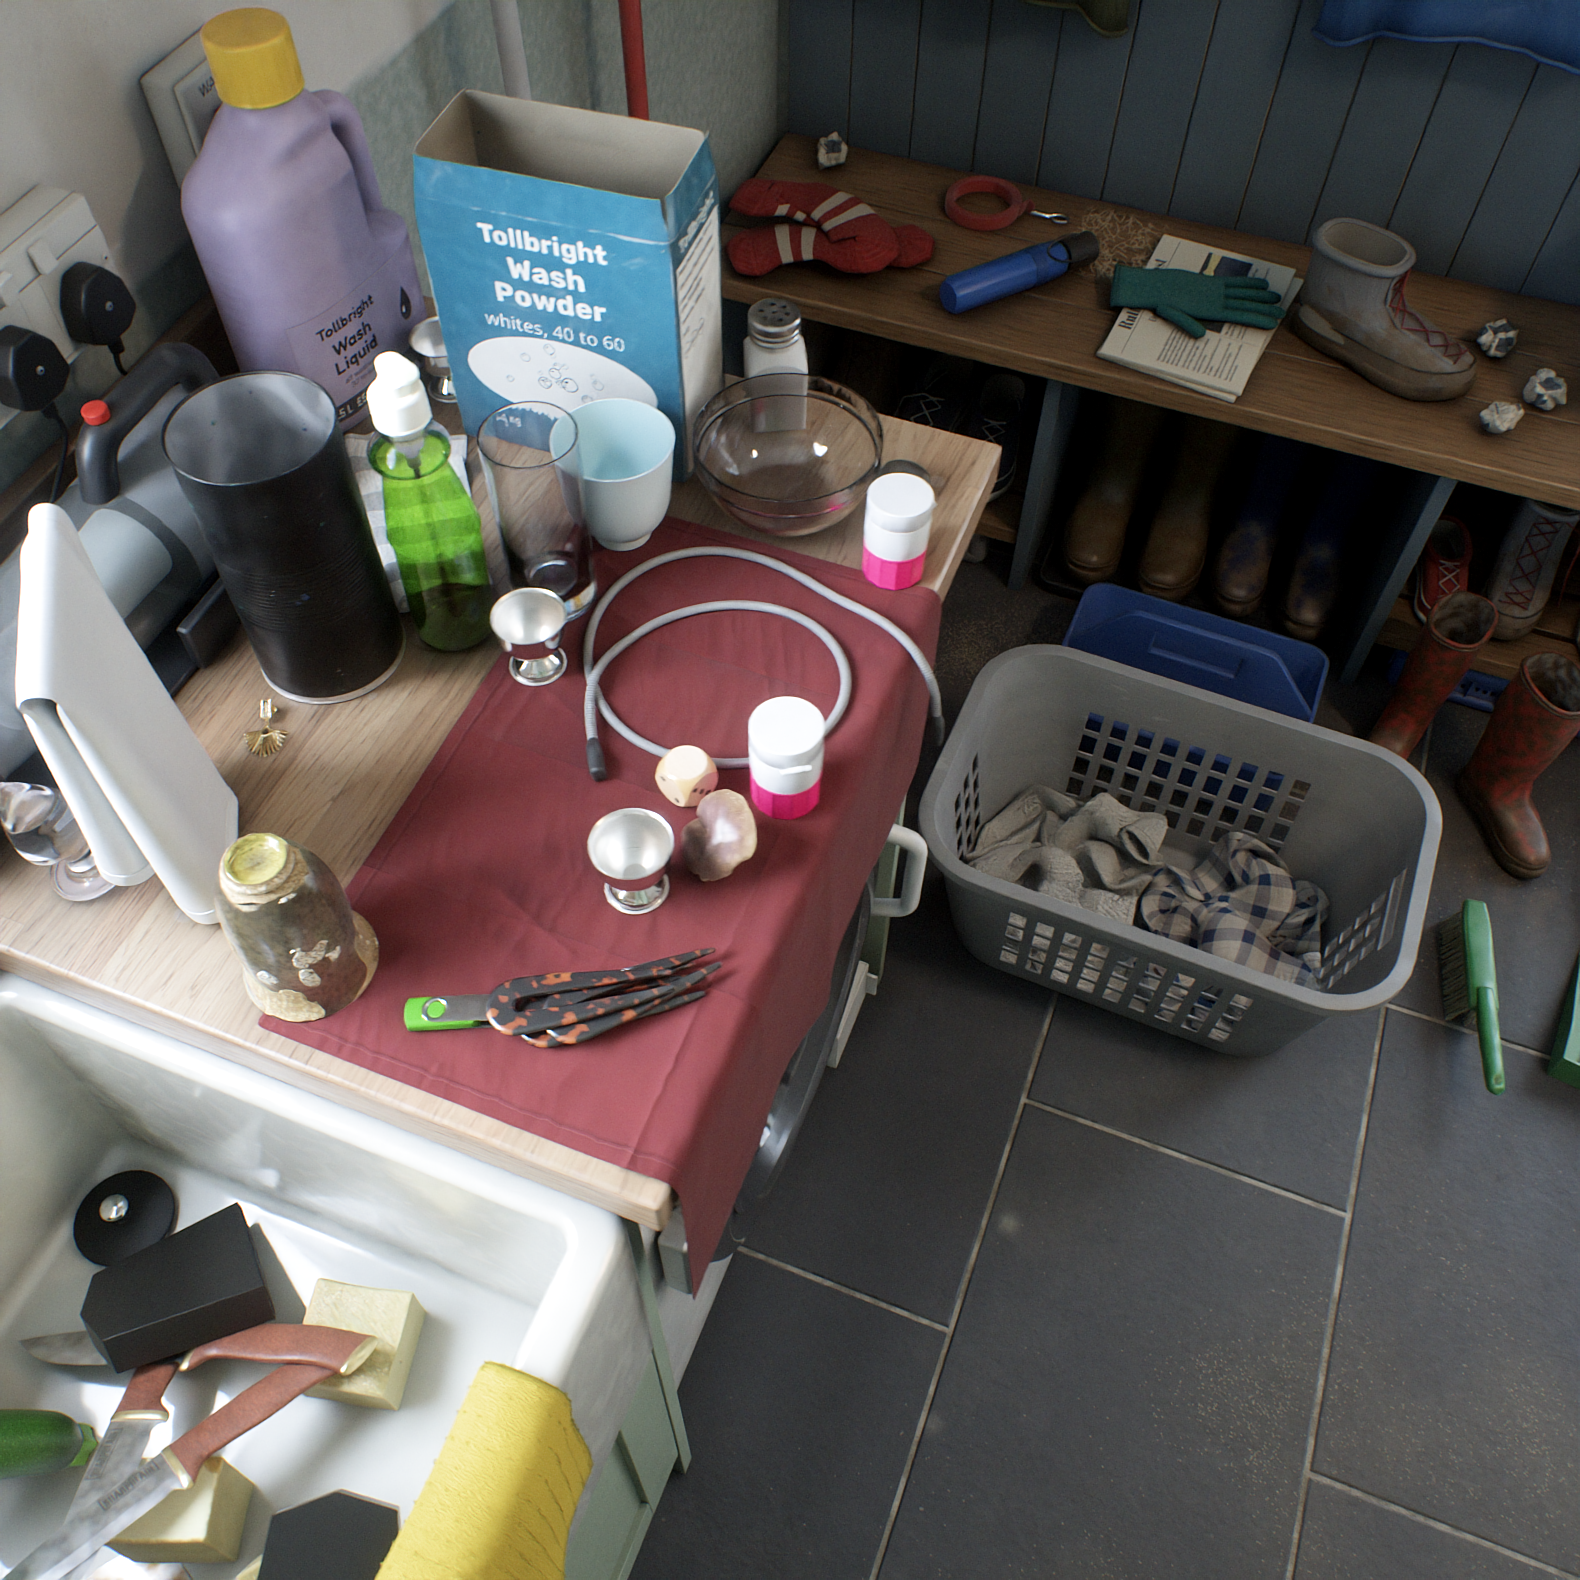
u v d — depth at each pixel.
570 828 0.924
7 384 0.914
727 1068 0.832
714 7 1.877
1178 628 1.965
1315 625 2.174
